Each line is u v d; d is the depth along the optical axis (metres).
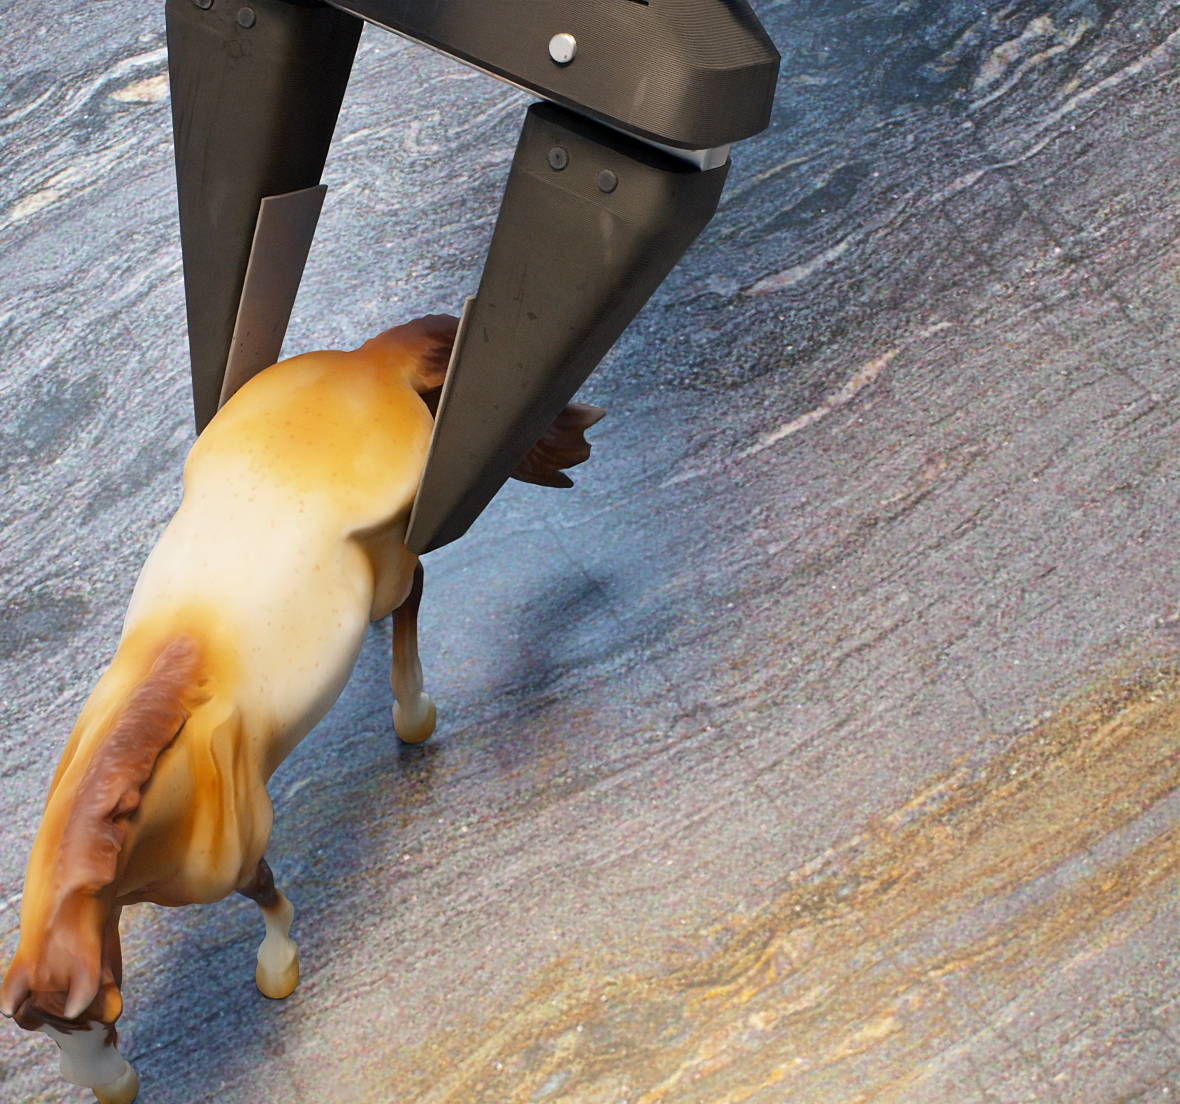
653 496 0.683
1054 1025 0.601
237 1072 0.602
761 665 0.655
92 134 0.757
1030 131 0.745
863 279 0.719
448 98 0.759
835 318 0.712
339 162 0.748
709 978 0.611
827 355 0.705
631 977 0.611
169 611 0.528
